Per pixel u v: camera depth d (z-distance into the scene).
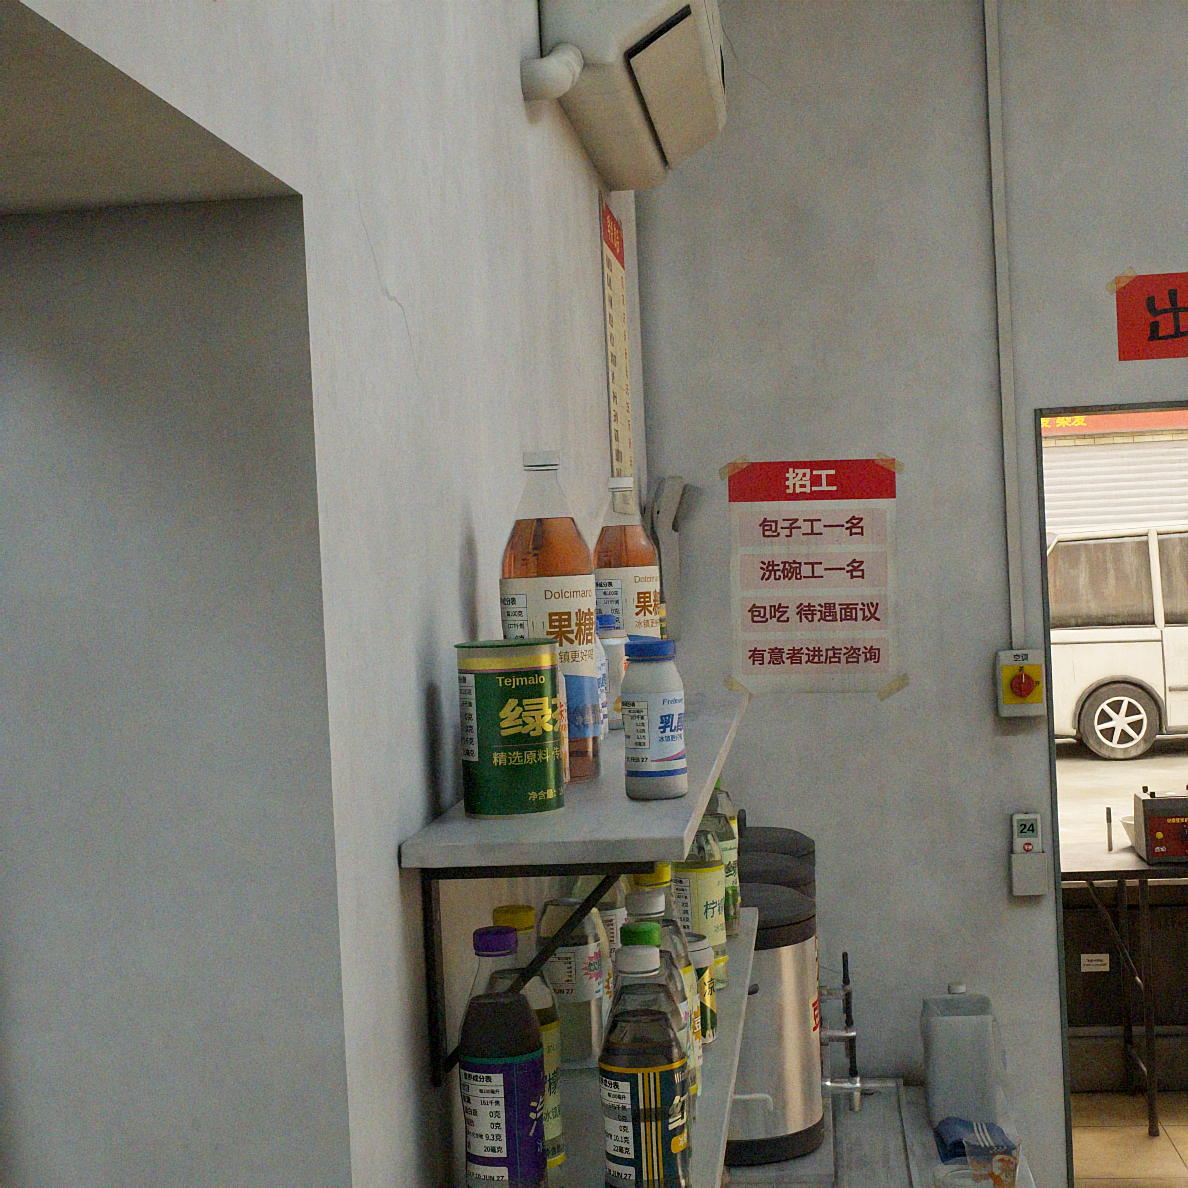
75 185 1.176
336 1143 1.252
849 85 3.742
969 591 3.740
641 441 3.690
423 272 1.626
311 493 1.244
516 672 1.531
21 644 1.268
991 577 3.735
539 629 1.732
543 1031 1.543
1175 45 3.672
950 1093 3.458
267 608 1.249
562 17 2.440
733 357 3.780
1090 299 3.701
